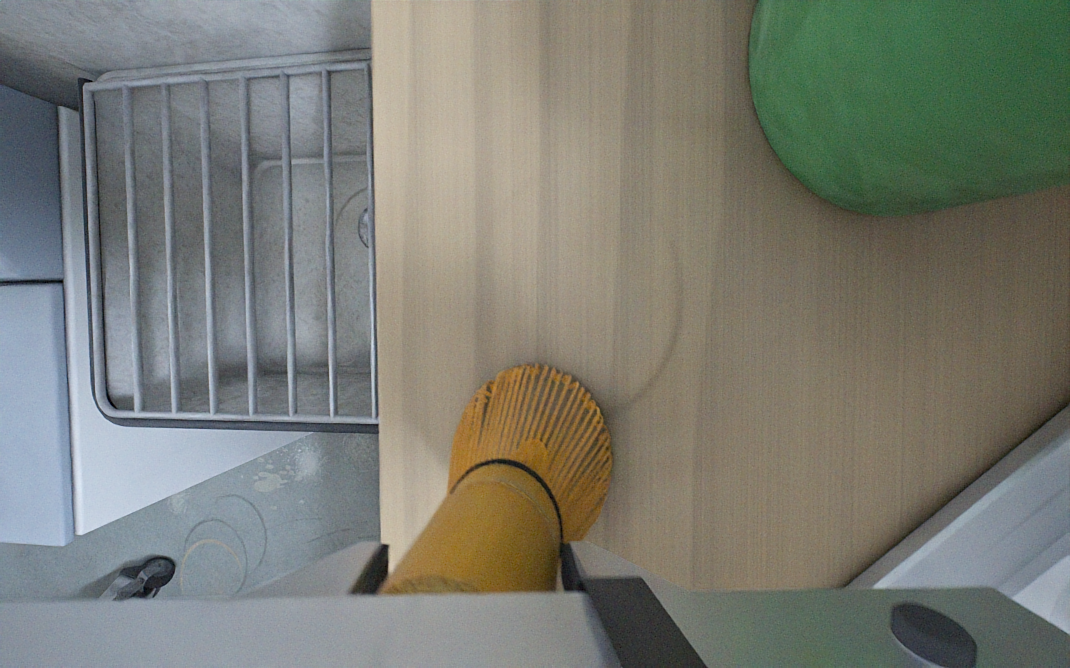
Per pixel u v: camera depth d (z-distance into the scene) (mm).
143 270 530
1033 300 143
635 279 158
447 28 164
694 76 153
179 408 463
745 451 156
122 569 1147
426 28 165
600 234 159
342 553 82
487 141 163
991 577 138
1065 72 58
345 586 69
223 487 1171
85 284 528
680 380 158
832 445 152
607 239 159
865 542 152
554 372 159
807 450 153
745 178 152
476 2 162
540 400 164
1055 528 136
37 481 508
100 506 544
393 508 173
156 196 545
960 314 146
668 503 160
